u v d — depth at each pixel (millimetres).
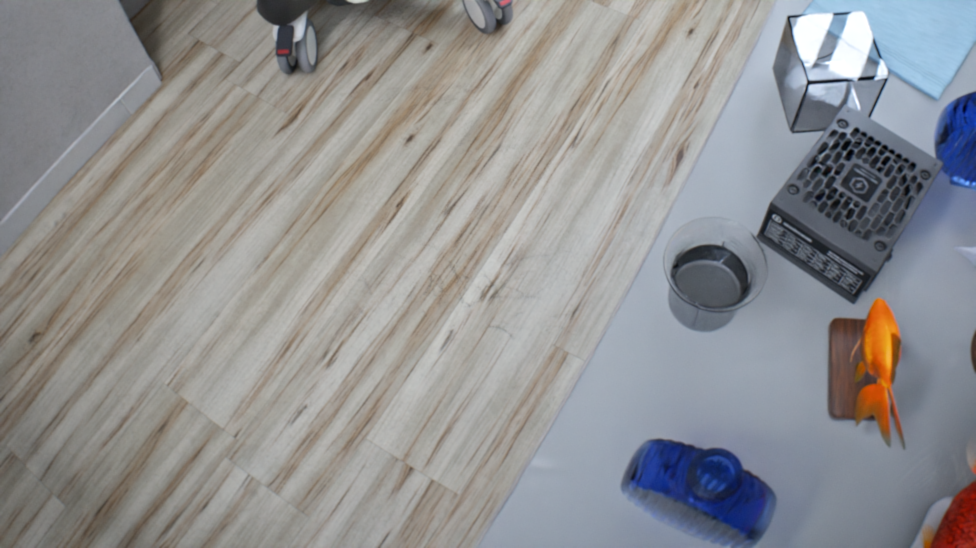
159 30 2005
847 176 648
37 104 1563
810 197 660
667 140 1757
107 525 1191
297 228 1630
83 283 1531
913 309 629
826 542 506
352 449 1325
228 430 1340
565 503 541
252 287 1539
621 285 1535
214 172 1721
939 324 617
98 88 1711
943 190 704
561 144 1758
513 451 1324
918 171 647
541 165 1724
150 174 1716
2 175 1521
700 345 621
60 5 1546
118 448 1299
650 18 1994
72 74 1630
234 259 1580
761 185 719
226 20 2023
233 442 1325
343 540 1211
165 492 1249
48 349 1424
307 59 1834
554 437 576
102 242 1598
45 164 1627
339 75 1898
